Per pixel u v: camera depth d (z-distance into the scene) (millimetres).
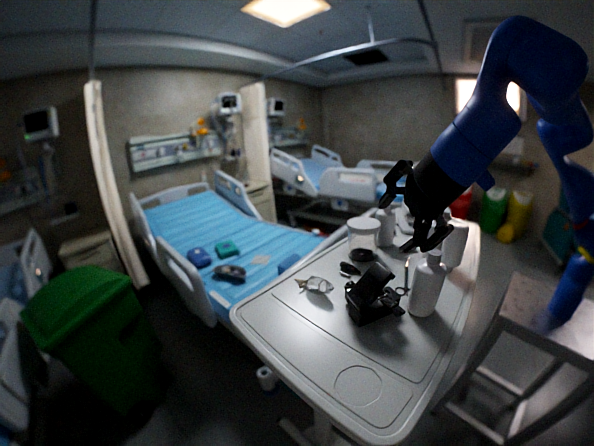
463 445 488
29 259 790
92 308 597
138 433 635
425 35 1424
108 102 1464
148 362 868
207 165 2424
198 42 1617
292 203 3927
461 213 2668
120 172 1745
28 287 686
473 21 945
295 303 435
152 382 856
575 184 218
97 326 613
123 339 751
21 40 492
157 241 1064
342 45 2159
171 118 2041
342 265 531
